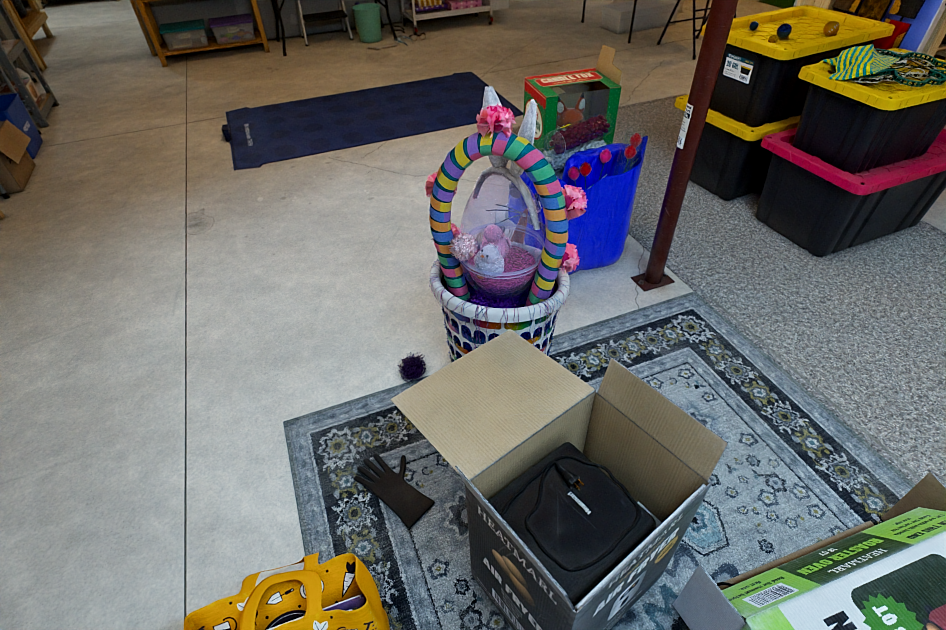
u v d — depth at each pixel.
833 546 1.206
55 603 1.330
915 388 1.750
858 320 1.994
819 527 1.416
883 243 2.349
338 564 1.170
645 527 1.047
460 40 4.844
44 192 2.927
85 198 2.863
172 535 1.452
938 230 2.404
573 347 1.934
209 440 1.679
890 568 1.083
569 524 1.054
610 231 2.147
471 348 1.613
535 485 1.119
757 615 1.026
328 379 1.854
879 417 1.669
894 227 2.357
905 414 1.675
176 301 2.195
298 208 2.720
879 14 2.526
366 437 1.670
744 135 2.351
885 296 2.089
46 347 2.015
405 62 4.420
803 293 2.117
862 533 1.229
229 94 3.981
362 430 1.690
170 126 3.561
